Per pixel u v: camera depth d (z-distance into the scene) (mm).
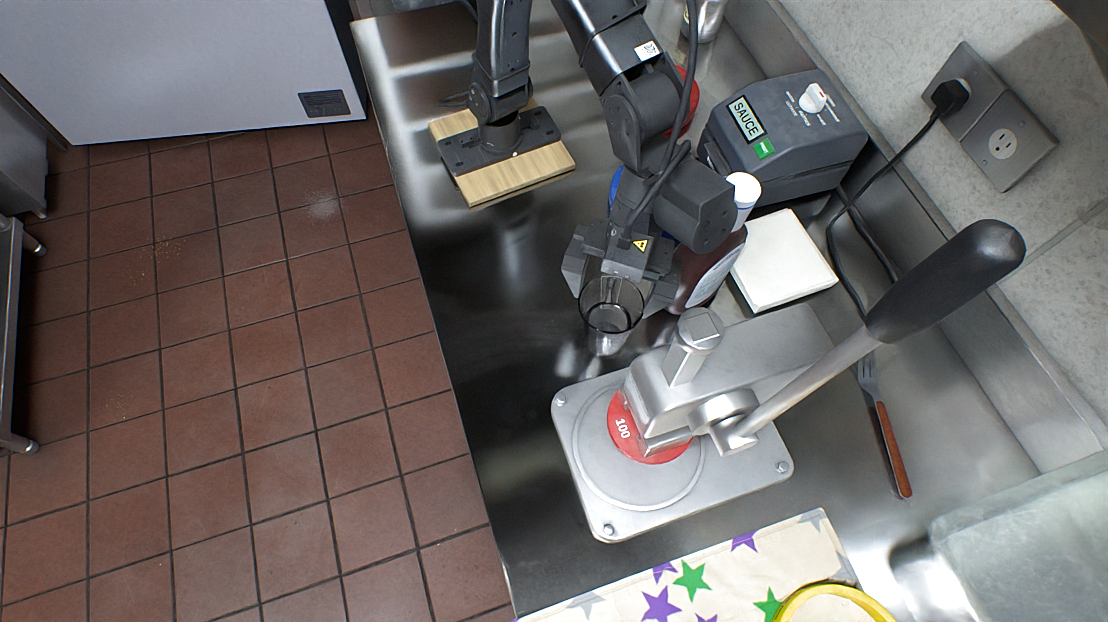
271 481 1601
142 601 1466
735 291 854
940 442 762
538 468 736
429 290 844
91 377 1721
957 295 305
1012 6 642
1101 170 605
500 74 764
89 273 1877
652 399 525
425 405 1705
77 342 1768
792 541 703
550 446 748
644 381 533
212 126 2071
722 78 1047
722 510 718
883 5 800
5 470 1598
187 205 1997
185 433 1654
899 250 866
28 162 1861
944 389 794
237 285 1865
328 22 1791
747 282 836
